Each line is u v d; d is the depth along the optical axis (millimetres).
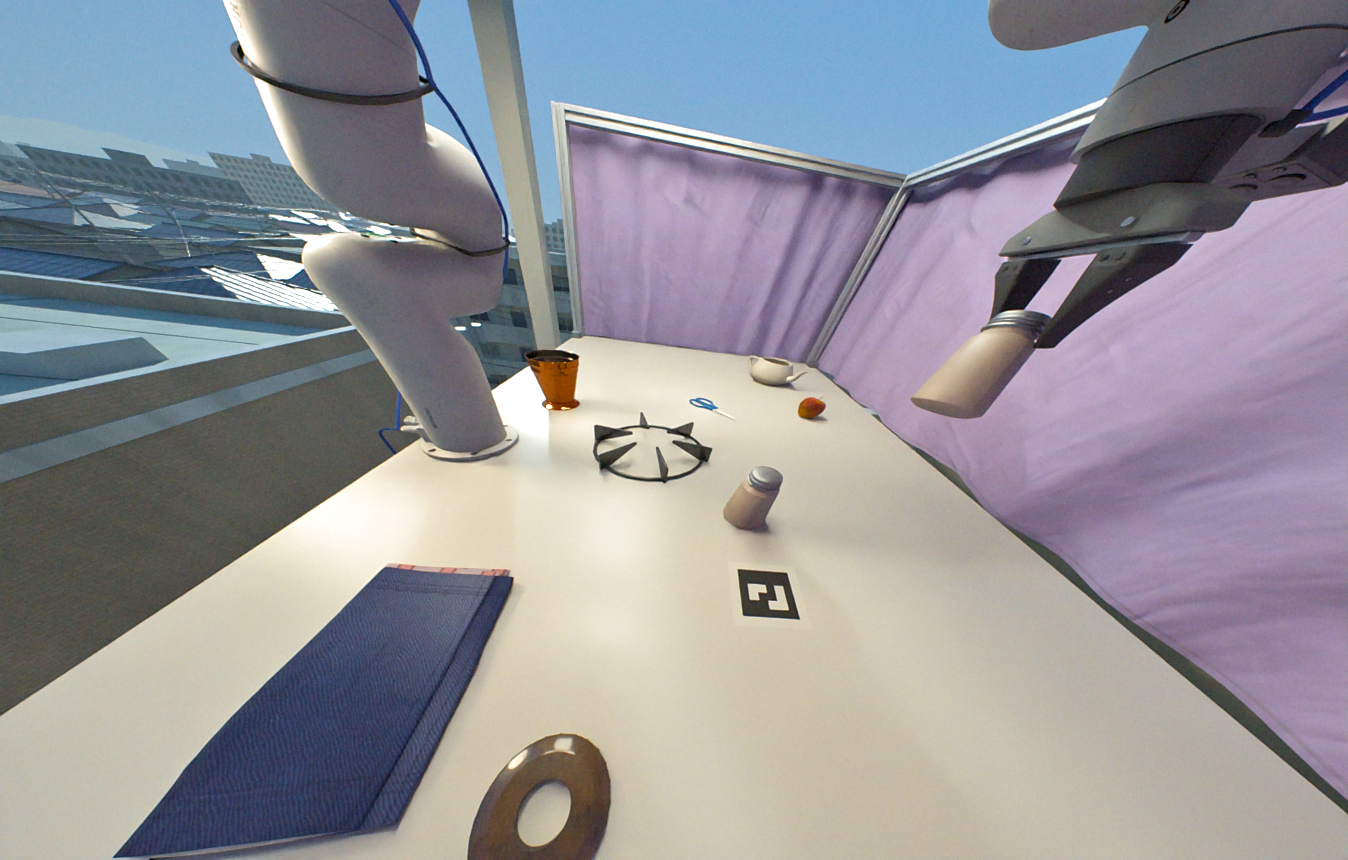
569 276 940
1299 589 265
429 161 239
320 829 155
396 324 292
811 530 404
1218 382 311
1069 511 414
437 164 246
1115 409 381
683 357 1040
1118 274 184
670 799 186
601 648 251
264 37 171
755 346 1162
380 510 338
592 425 562
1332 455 263
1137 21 163
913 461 614
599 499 400
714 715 224
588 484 422
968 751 226
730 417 666
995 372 238
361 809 161
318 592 258
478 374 382
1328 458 264
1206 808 217
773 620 292
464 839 164
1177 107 152
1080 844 194
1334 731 245
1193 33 144
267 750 173
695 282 1005
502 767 188
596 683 231
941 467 729
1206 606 306
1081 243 199
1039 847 190
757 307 1050
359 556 290
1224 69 142
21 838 148
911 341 736
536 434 511
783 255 931
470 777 183
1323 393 267
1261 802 224
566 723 209
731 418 671
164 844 145
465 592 264
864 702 244
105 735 178
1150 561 343
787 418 713
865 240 911
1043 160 515
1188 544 321
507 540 327
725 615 290
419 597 255
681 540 360
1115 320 407
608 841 170
